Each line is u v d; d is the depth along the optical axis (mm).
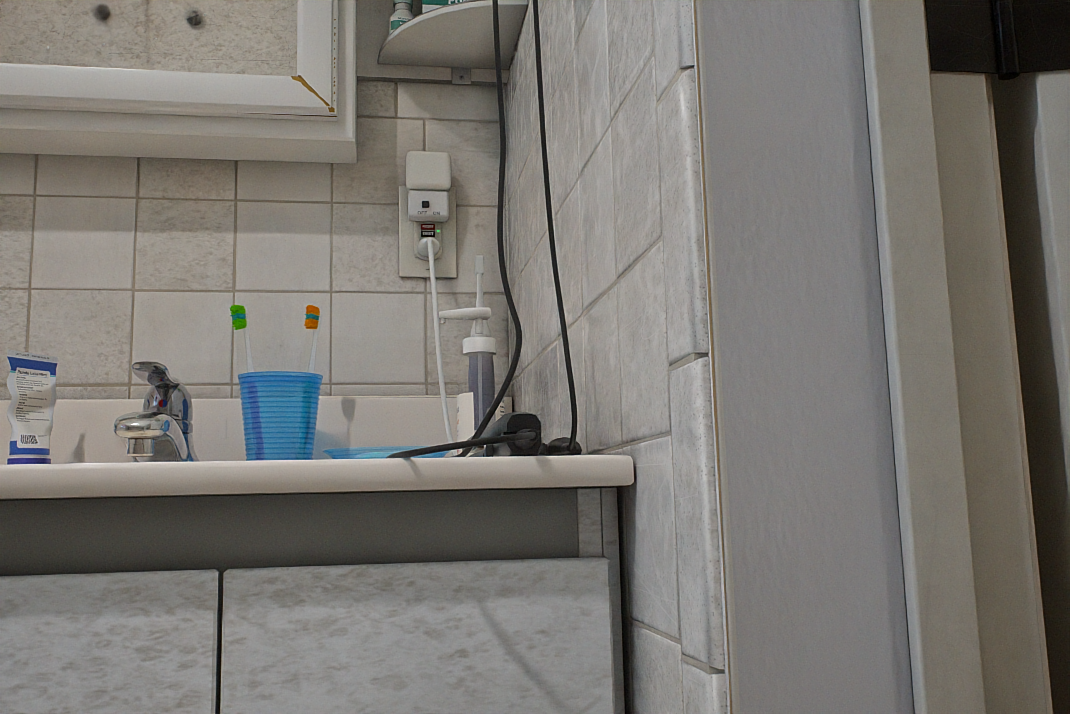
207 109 1080
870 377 500
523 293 1080
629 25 621
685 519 508
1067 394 515
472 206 1210
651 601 571
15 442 981
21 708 548
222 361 1135
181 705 561
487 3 1088
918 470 485
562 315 705
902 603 485
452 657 588
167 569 591
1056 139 532
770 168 509
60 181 1137
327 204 1181
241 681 568
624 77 633
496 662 592
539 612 600
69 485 552
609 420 676
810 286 502
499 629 595
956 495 487
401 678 582
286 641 575
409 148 1207
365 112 1206
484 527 624
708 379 489
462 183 1211
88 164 1145
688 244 504
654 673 565
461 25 1131
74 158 1143
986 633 490
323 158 1174
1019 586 496
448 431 1028
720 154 506
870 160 518
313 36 1105
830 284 504
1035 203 547
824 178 513
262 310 1151
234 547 599
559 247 863
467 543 621
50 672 553
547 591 603
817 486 487
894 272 500
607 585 609
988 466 504
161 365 940
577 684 597
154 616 566
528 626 598
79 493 552
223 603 574
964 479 489
